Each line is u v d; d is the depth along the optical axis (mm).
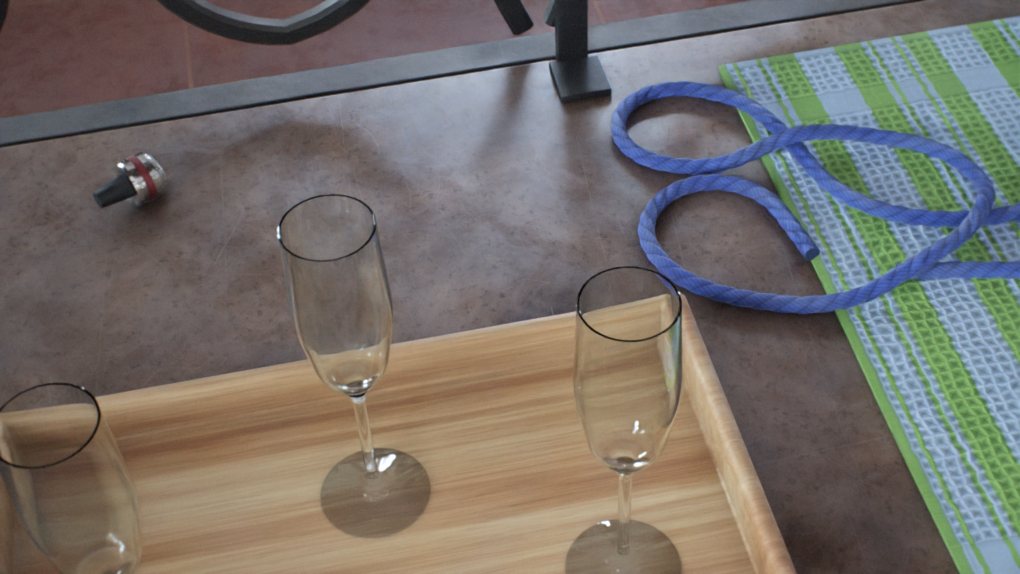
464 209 1066
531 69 1175
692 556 845
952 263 988
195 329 995
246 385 911
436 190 1081
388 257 1035
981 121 1105
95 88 2174
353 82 1189
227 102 1178
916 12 1206
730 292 982
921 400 923
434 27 2244
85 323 1003
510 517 869
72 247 1055
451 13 2267
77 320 1005
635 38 1214
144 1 2323
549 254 1030
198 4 1114
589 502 874
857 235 1026
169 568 854
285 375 913
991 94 1126
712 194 1066
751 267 1013
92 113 1176
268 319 998
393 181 1090
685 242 1033
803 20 1206
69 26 2285
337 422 924
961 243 990
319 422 924
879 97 1129
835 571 843
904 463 894
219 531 870
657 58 1178
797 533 862
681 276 996
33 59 2230
